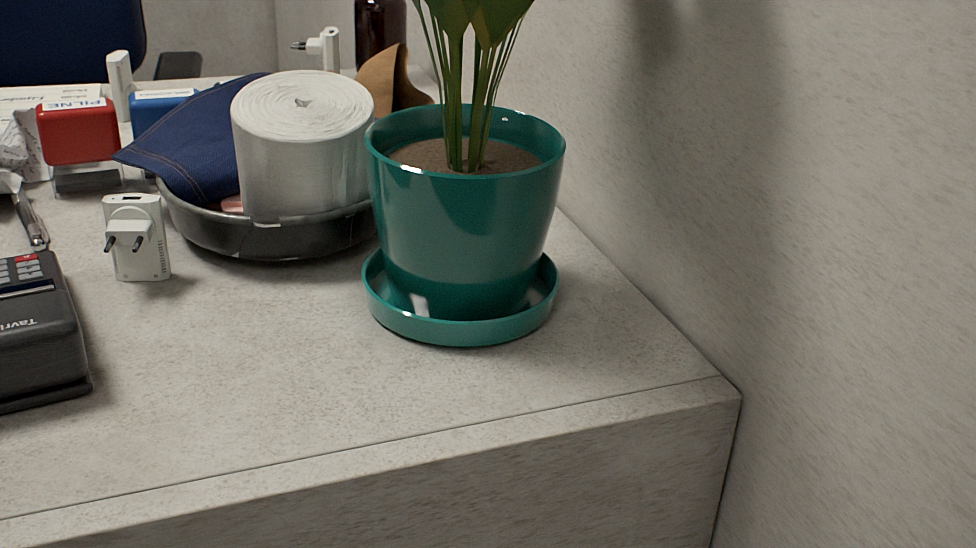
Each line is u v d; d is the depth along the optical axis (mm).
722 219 622
